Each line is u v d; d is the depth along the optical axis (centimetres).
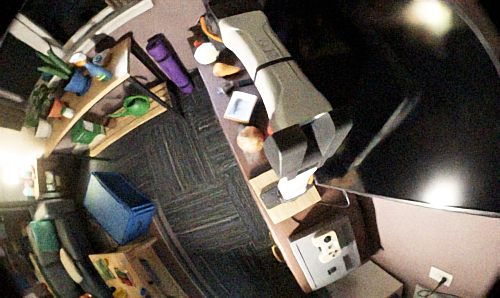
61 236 65.7
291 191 34.8
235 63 65.8
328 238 47.6
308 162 21.1
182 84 108.2
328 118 15.0
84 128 72.4
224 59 66.2
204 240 109.6
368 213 60.2
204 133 119.5
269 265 106.2
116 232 79.4
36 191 54.9
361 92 17.2
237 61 65.9
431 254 20.8
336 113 14.5
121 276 60.9
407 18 5.2
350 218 56.9
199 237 109.9
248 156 60.7
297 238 51.9
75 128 69.7
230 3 15.1
